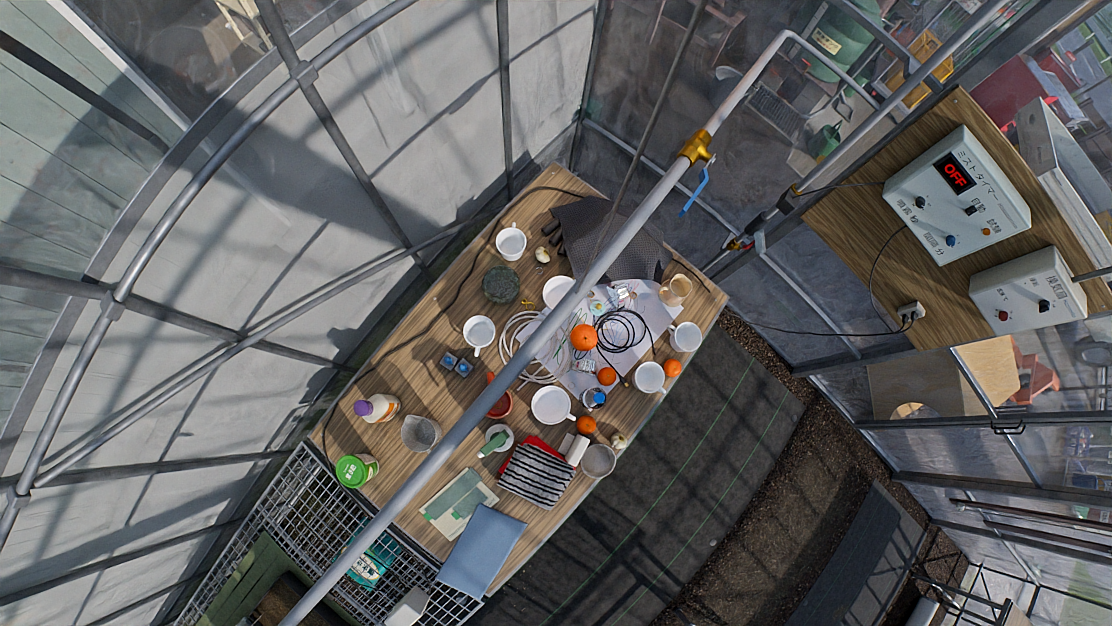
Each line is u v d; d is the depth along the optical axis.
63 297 0.850
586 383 1.124
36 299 0.738
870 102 0.560
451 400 1.102
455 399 1.103
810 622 1.507
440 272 1.972
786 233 1.215
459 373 1.102
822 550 1.634
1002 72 2.329
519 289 1.184
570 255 1.114
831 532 1.661
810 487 1.736
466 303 1.170
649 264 1.114
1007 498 1.632
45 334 0.817
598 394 0.943
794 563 1.622
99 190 0.826
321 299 0.869
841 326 1.970
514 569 0.995
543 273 1.198
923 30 1.644
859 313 1.995
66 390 0.309
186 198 0.388
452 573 0.971
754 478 1.755
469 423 0.393
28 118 0.489
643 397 1.118
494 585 0.969
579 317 1.169
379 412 0.948
